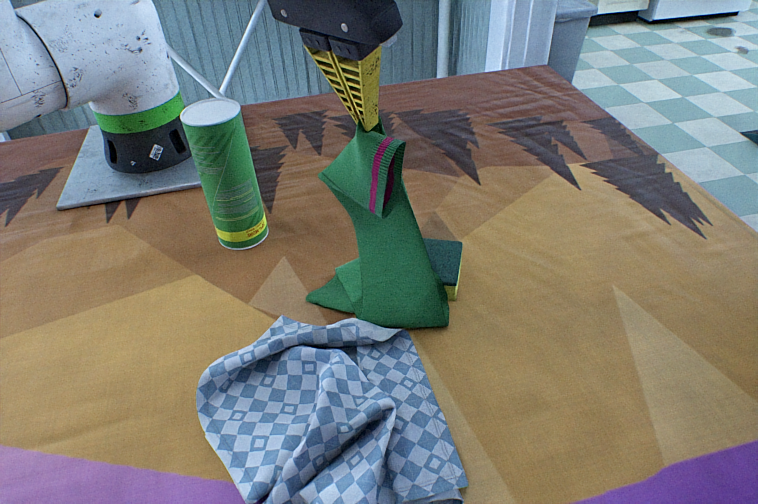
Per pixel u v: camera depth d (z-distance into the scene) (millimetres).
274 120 934
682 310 552
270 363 522
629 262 612
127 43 687
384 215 474
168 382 512
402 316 540
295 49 1846
